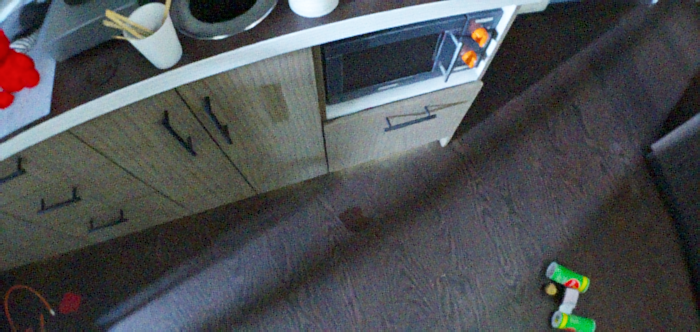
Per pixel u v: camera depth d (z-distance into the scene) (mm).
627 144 1522
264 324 1229
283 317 1241
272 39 575
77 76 552
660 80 1690
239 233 1350
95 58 566
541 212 1395
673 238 1344
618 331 1202
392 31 757
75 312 1195
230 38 576
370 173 1447
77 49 544
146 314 1219
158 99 635
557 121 1555
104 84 544
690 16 1975
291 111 853
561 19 1806
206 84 651
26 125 515
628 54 1744
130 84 543
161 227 1348
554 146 1507
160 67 550
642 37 1811
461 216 1388
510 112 1564
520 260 1324
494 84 1617
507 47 1704
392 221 1378
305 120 916
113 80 547
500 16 807
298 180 1304
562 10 1804
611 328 1209
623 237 1352
